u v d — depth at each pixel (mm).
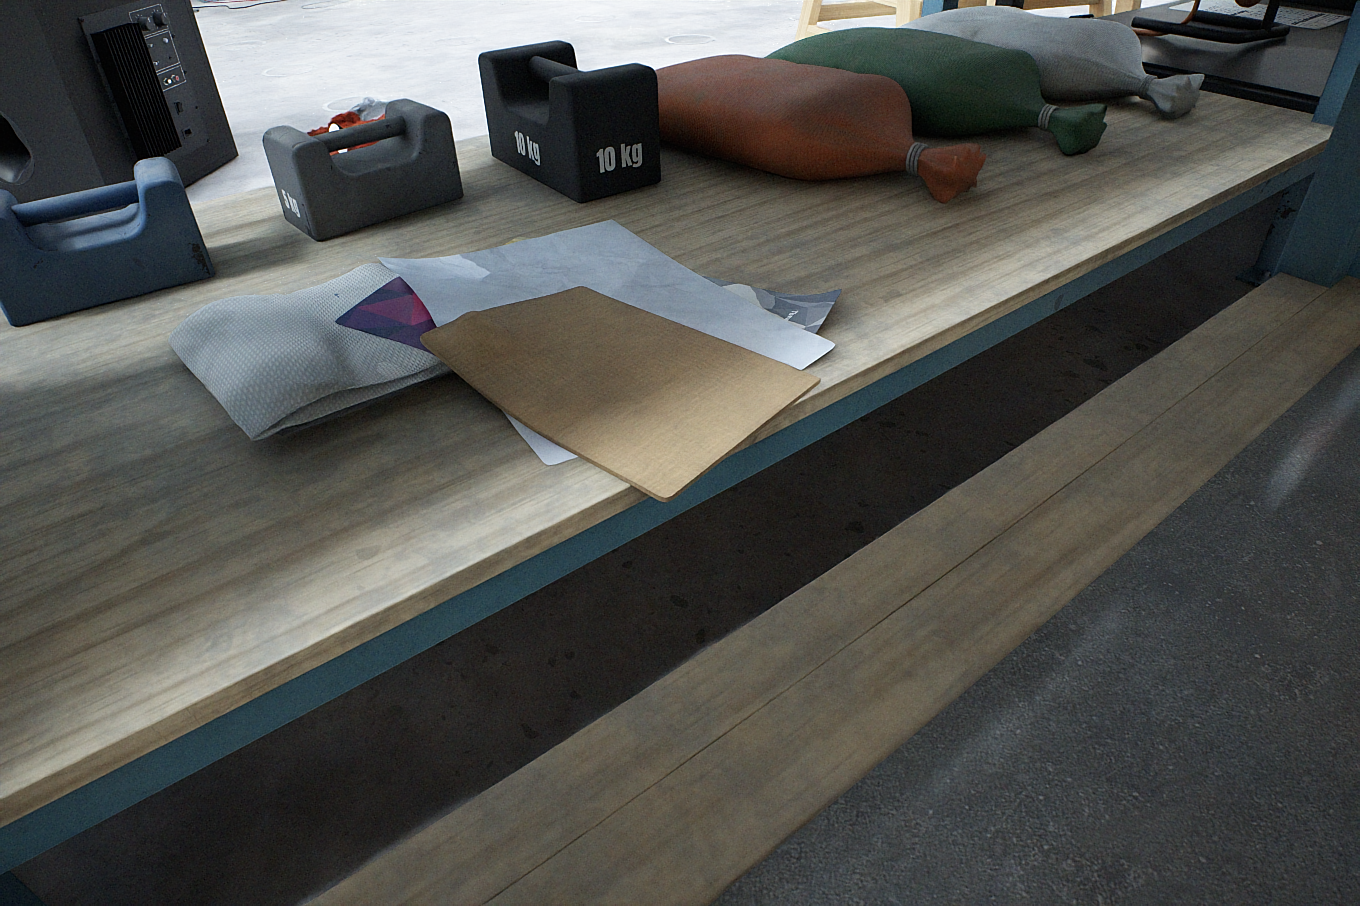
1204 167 834
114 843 499
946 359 603
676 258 674
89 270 616
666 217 745
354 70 2188
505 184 826
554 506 432
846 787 295
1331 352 525
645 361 537
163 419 505
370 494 443
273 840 501
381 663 400
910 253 673
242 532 421
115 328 604
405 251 700
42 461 473
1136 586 367
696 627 631
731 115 803
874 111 790
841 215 741
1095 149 882
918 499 743
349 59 2304
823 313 574
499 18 2752
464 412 503
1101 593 364
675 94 849
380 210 745
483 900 266
